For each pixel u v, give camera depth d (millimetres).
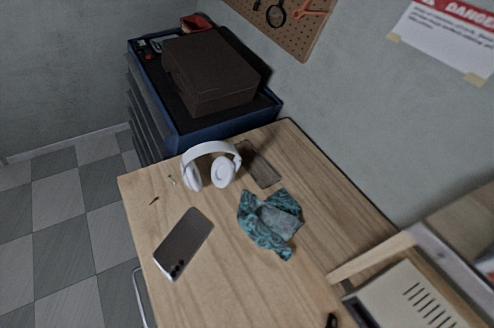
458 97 556
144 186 814
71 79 1556
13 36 1273
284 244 677
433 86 591
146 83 1175
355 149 799
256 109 1019
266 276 645
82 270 1364
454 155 582
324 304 605
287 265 661
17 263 1389
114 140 1957
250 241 701
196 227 719
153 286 631
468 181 570
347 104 792
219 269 656
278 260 669
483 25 500
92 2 1307
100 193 1662
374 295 556
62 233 1494
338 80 803
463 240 389
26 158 1833
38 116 1645
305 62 896
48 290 1304
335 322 567
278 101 1037
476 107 534
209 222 736
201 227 719
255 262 666
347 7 731
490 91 511
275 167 859
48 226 1522
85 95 1674
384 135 712
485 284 347
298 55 897
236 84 929
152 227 728
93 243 1456
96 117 1838
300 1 844
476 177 556
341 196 788
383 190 746
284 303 607
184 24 1330
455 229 400
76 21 1339
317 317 589
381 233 713
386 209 749
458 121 564
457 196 593
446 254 380
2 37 1257
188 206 769
